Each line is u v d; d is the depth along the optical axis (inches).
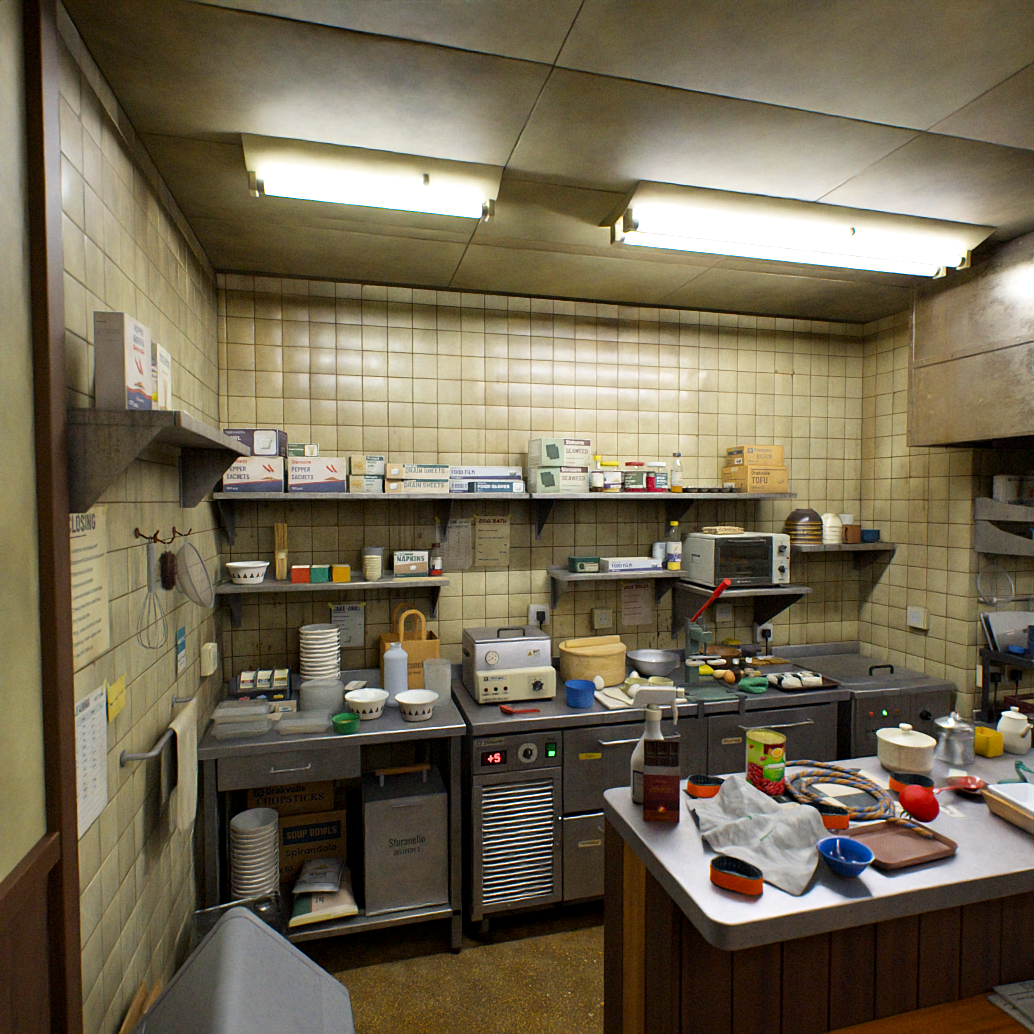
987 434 86.91
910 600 114.44
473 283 100.16
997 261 85.33
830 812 46.27
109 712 50.19
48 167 39.24
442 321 103.80
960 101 54.48
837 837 40.94
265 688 92.35
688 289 103.22
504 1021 74.86
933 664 110.08
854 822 45.70
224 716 78.40
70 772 41.40
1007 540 98.15
